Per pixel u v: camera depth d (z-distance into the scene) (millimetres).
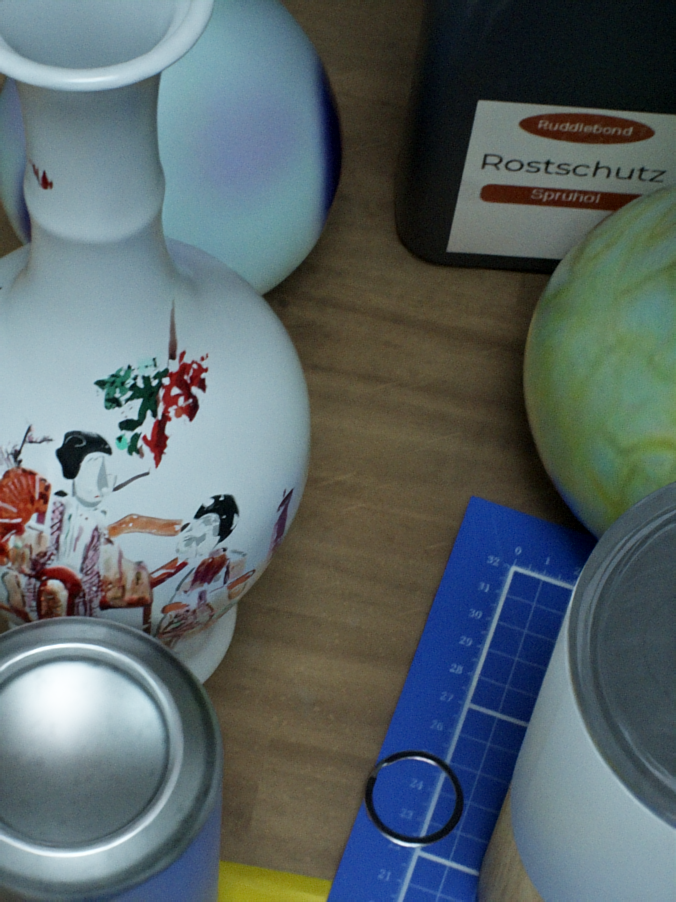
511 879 482
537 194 614
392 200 670
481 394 633
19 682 409
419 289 652
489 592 595
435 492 614
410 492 613
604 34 547
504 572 598
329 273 652
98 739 408
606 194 613
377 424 624
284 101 558
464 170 604
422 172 616
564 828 416
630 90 567
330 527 605
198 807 397
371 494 611
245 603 589
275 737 569
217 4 531
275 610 589
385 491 612
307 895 545
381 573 598
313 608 590
